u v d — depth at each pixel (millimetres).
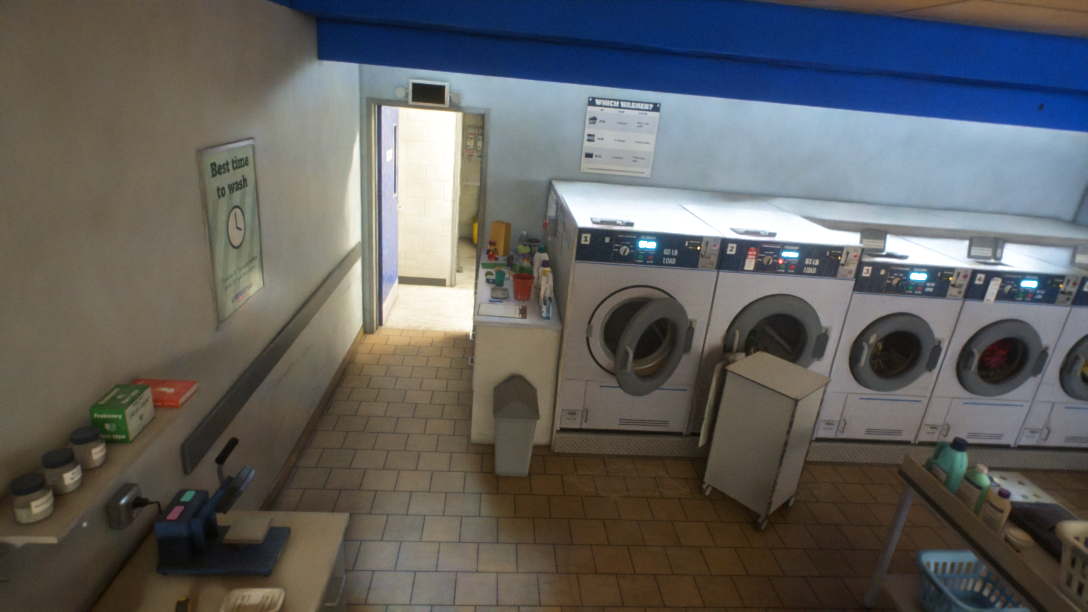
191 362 2306
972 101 4062
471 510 3406
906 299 3825
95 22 1649
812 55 3435
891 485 4003
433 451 3907
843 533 3503
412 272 6887
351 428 4072
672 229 3637
